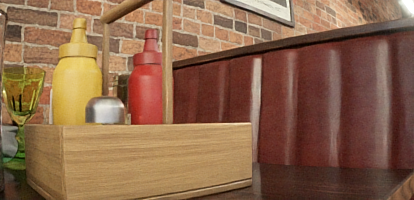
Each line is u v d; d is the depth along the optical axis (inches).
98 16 53.85
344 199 10.71
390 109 30.48
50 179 10.37
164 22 12.36
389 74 30.97
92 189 9.67
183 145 12.11
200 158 12.61
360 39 33.68
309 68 37.99
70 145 9.31
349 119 33.46
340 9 125.83
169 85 12.23
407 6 158.04
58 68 13.29
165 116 12.13
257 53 47.40
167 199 11.51
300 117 38.15
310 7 106.17
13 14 43.32
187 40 67.52
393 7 205.76
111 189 10.11
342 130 34.17
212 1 73.17
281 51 41.58
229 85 47.11
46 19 47.27
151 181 11.12
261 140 41.66
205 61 53.75
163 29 12.39
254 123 43.32
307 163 36.36
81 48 13.48
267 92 42.01
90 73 13.48
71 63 13.25
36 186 12.15
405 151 28.20
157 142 11.38
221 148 13.36
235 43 77.71
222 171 13.34
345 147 33.41
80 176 9.45
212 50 72.32
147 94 15.63
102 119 11.16
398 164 28.57
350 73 34.05
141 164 10.91
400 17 221.58
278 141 39.69
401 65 29.64
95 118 11.16
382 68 31.41
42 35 46.83
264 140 41.26
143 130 11.04
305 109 37.65
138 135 10.90
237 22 78.70
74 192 9.27
